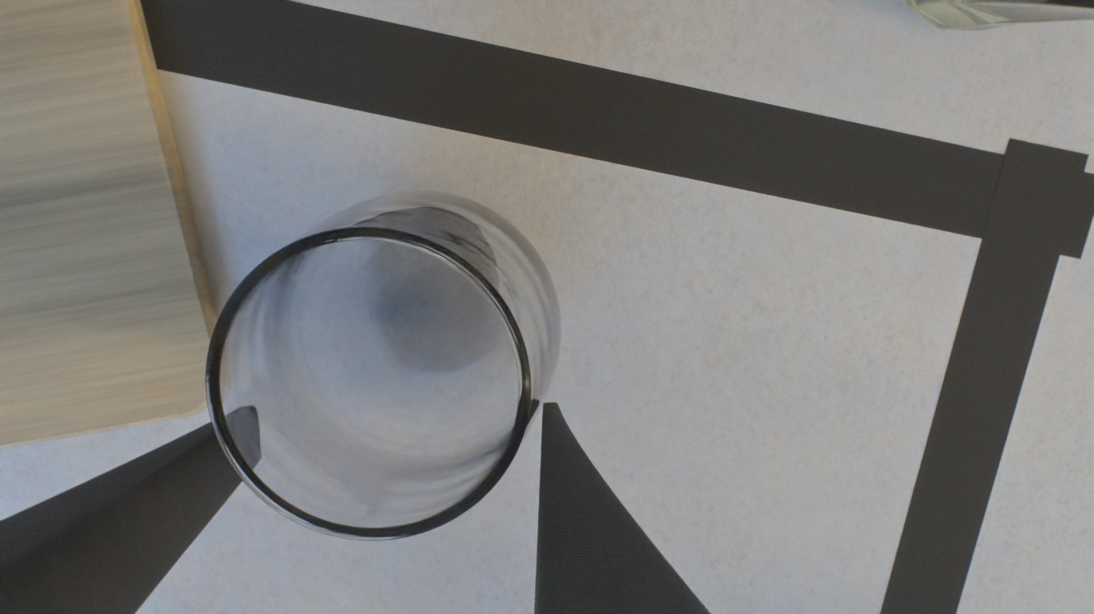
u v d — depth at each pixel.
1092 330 0.252
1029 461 0.259
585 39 0.230
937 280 0.247
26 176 0.221
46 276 0.225
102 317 0.228
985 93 0.238
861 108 0.237
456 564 0.255
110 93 0.218
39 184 0.221
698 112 0.235
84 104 0.218
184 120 0.228
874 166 0.240
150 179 0.222
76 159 0.220
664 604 0.080
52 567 0.097
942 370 0.252
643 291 0.243
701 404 0.250
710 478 0.255
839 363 0.250
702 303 0.245
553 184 0.236
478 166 0.234
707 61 0.232
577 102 0.232
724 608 0.263
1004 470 0.259
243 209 0.233
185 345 0.231
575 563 0.089
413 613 0.257
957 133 0.240
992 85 0.238
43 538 0.099
